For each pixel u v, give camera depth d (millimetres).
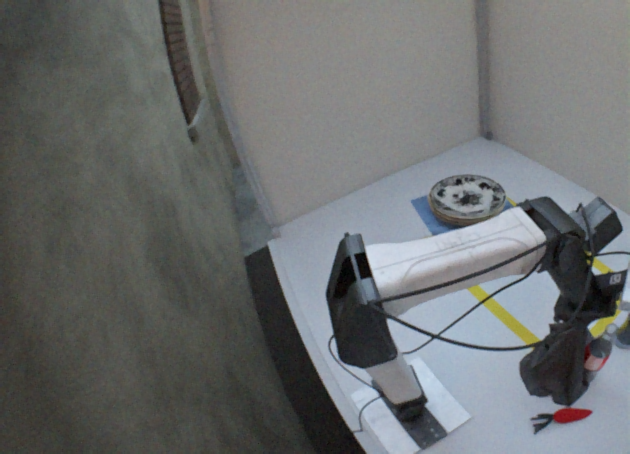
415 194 1161
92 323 219
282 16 738
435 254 310
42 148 174
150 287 510
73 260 223
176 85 1295
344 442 998
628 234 934
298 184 1030
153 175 775
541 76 1090
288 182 1001
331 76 940
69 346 138
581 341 509
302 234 1008
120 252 415
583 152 1081
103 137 429
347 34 903
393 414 522
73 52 260
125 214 495
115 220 431
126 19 565
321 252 941
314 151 1020
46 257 151
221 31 632
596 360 504
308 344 680
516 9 1031
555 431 491
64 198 232
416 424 512
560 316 453
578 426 491
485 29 1189
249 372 915
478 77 1324
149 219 650
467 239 329
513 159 1317
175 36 1271
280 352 1358
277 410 917
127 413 190
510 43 1134
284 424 875
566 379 565
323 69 911
